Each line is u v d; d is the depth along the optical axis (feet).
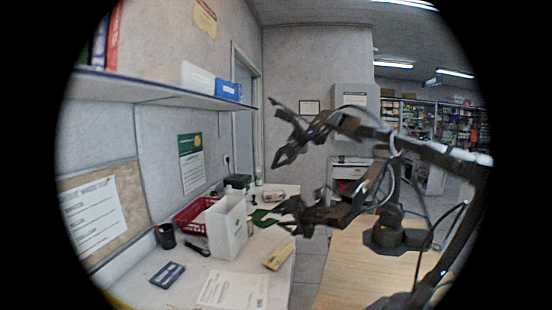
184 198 2.949
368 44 7.107
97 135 1.409
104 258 1.351
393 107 15.189
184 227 2.495
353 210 1.384
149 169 2.169
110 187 1.538
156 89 1.316
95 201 1.349
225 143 4.637
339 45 7.370
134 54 1.736
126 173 1.760
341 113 1.314
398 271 1.592
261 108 8.285
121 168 1.691
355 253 2.005
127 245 1.674
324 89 7.903
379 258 1.852
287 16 6.849
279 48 7.870
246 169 8.791
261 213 3.221
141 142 1.995
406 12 5.290
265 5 6.009
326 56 7.584
